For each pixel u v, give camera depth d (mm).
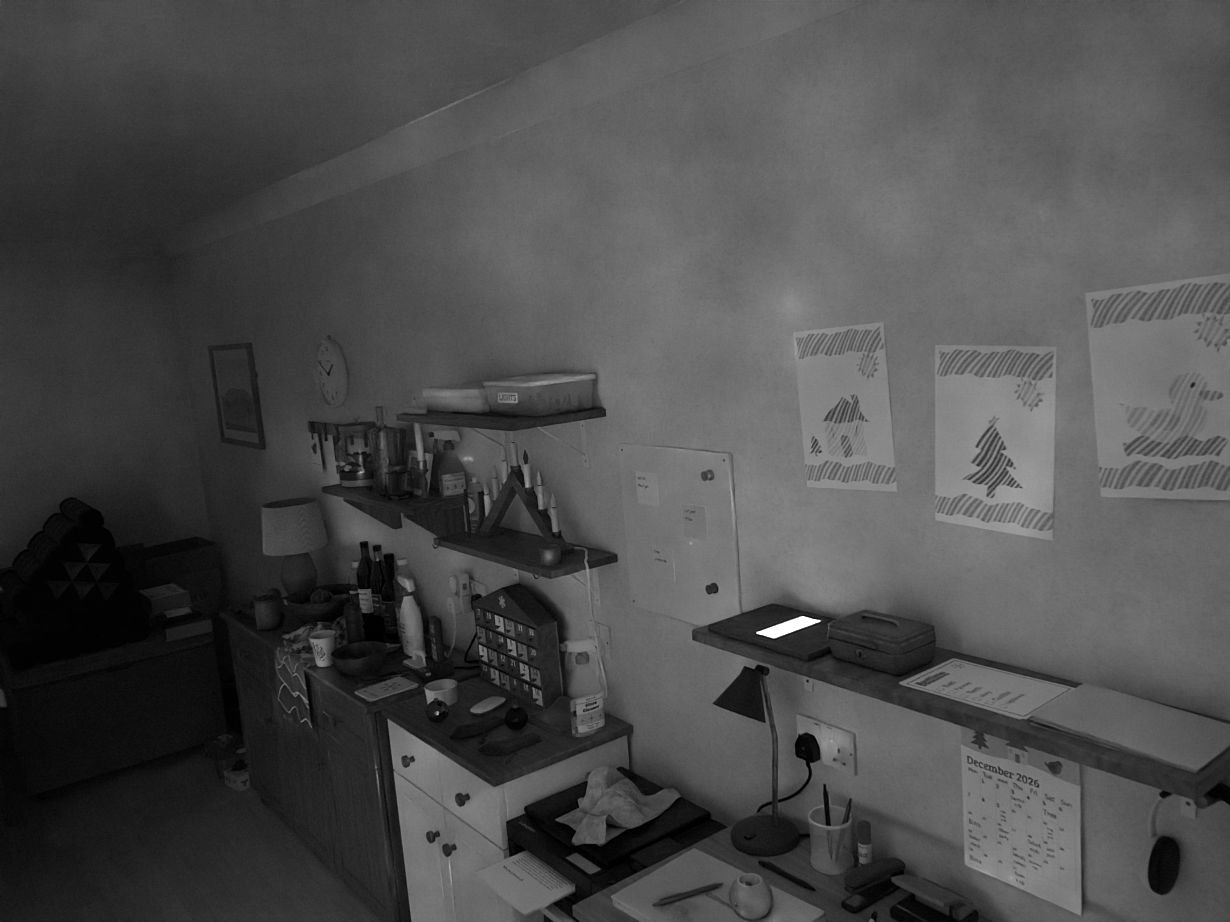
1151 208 1356
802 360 1891
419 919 2812
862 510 1834
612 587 2510
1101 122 1391
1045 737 1367
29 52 1873
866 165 1712
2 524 4929
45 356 4989
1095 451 1469
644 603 2393
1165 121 1325
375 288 3347
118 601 4348
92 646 4298
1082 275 1445
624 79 2167
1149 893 1507
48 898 3437
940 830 1804
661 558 2312
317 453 3955
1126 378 1415
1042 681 1554
